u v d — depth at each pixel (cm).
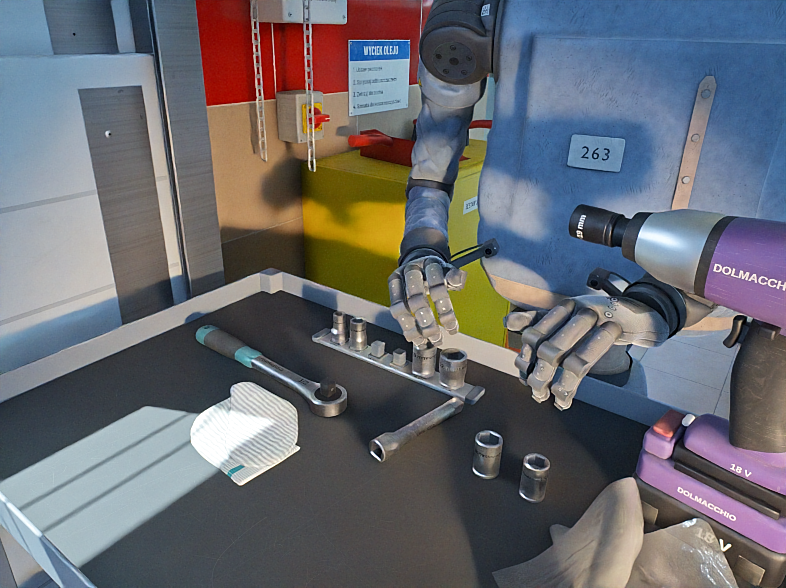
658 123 68.8
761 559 43.1
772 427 42.1
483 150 165.6
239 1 118.7
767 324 39.8
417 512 50.2
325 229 147.5
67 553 45.4
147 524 48.3
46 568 44.8
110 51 80.4
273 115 134.0
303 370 70.4
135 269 87.4
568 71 69.8
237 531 47.8
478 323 175.9
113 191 81.4
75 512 49.2
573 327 50.7
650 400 61.5
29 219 73.5
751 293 39.2
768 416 42.0
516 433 60.3
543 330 51.9
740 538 44.0
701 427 47.0
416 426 58.4
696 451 45.8
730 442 45.0
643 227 44.8
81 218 78.8
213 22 115.1
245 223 135.7
